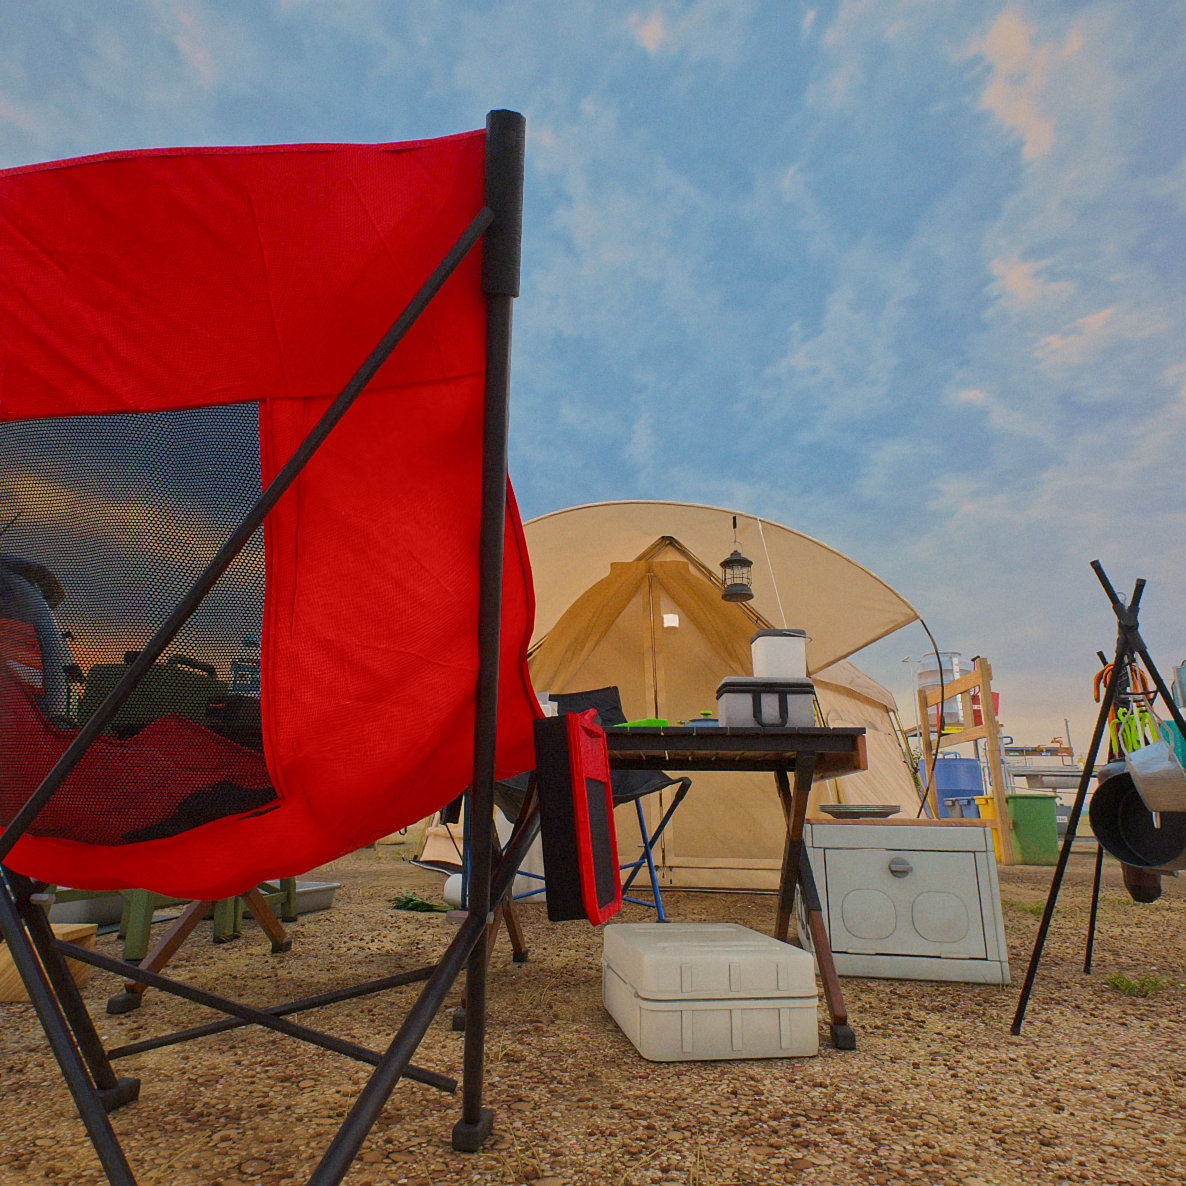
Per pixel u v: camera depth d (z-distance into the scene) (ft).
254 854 1.845
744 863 10.961
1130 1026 3.980
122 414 1.726
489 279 1.757
